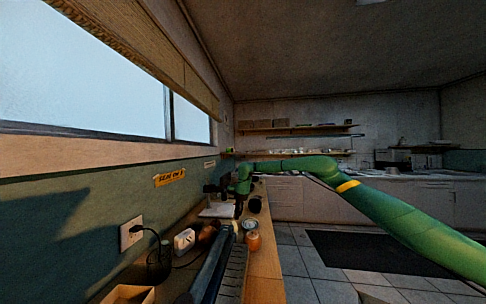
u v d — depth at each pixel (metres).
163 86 0.700
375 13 0.792
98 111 0.412
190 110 0.922
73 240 0.281
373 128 1.900
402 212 0.217
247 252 0.387
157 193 0.515
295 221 1.567
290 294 0.783
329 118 1.984
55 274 0.255
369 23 0.855
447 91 1.712
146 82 0.596
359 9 0.767
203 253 0.434
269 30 0.891
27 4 0.289
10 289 0.209
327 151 1.887
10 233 0.210
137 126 0.544
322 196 1.465
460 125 1.612
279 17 0.805
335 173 0.355
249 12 0.772
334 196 1.447
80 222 0.293
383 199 0.247
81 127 0.371
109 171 0.353
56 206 0.259
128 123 0.507
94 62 0.406
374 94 1.898
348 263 0.984
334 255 1.059
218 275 0.316
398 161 1.604
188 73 0.745
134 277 0.355
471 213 1.276
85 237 0.300
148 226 0.469
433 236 0.186
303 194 1.493
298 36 0.943
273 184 1.539
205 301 0.262
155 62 0.502
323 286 0.825
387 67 1.329
